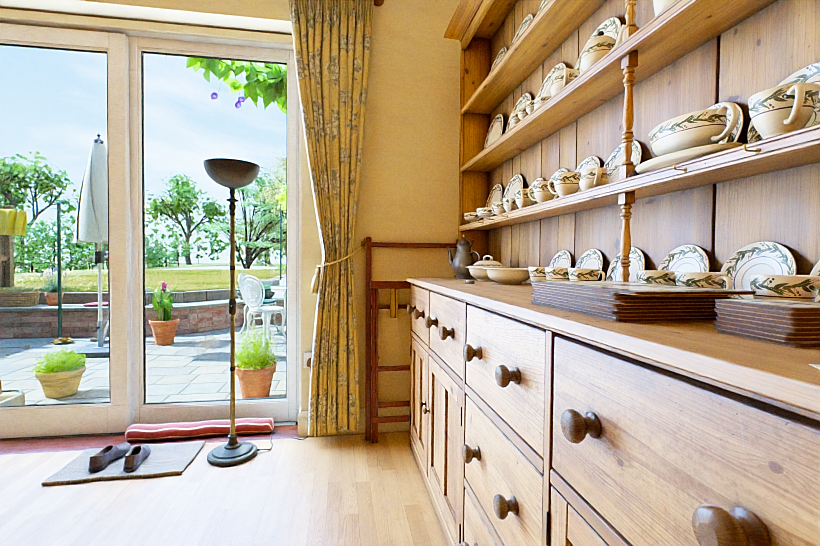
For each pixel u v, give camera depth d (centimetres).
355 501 179.8
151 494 183.7
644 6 113.7
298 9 230.6
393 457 220.2
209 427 241.2
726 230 89.2
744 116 85.3
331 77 230.8
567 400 72.4
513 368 93.5
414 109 252.0
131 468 199.2
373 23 246.7
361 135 233.2
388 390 254.0
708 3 79.9
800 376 34.3
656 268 108.9
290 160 262.7
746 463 40.5
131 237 249.3
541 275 142.3
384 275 251.7
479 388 118.2
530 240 181.4
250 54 257.3
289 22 240.4
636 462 55.5
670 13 83.4
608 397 61.4
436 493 169.7
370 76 247.3
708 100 93.7
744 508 40.5
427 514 171.0
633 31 97.5
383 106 249.0
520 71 178.8
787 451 36.8
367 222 249.3
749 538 38.7
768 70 80.6
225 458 211.0
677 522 48.7
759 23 82.4
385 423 252.4
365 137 247.7
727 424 42.5
